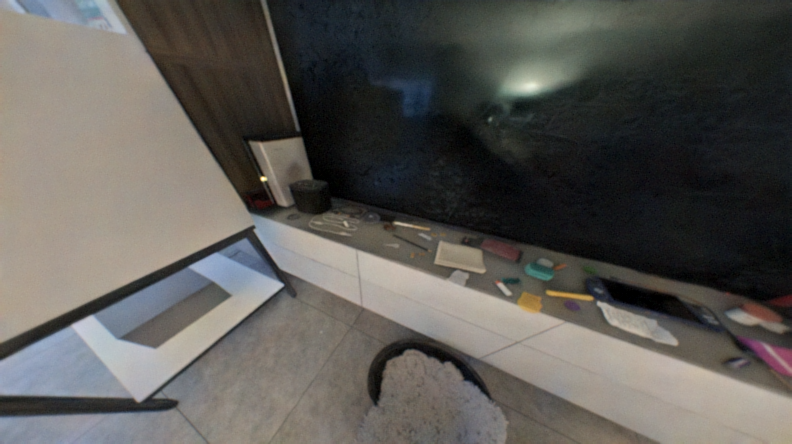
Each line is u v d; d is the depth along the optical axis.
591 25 0.324
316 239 0.741
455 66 0.431
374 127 0.607
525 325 0.533
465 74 0.433
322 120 0.672
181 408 0.747
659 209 0.443
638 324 0.441
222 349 0.928
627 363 0.460
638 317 0.456
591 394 0.625
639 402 0.542
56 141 0.332
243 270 1.122
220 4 0.556
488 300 0.530
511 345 0.640
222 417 0.729
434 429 0.651
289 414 0.742
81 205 0.379
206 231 0.594
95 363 0.864
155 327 0.724
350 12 0.447
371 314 1.107
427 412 0.723
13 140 0.301
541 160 0.477
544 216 0.564
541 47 0.362
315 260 0.891
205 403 0.761
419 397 0.729
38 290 0.373
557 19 0.334
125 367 0.702
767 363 0.385
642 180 0.423
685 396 0.450
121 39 0.349
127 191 0.423
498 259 0.628
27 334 0.384
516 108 0.434
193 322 0.846
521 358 0.666
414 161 0.625
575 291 0.525
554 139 0.441
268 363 0.884
